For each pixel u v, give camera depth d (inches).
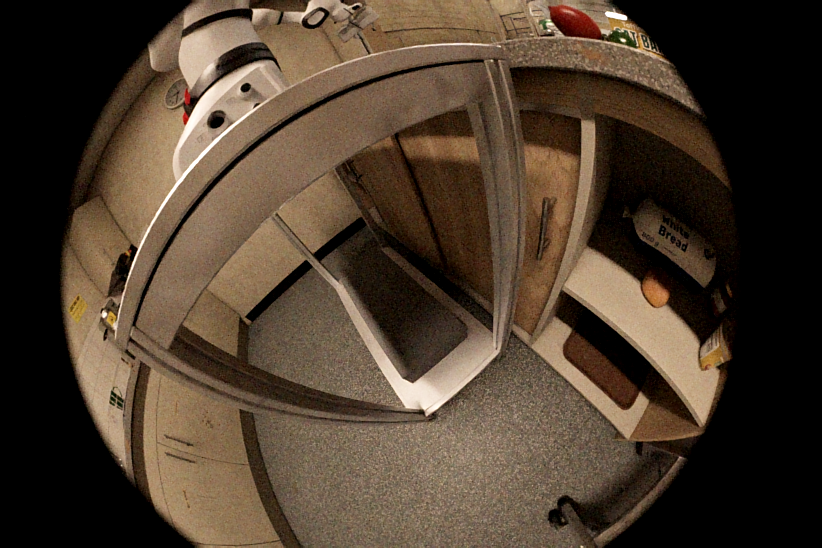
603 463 8.32
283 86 4.69
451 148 14.87
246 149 2.54
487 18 90.42
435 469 20.09
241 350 50.53
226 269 48.95
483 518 11.43
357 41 23.37
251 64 3.37
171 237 2.29
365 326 35.13
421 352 24.27
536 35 3.44
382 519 15.02
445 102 4.03
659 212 6.19
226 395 4.66
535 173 9.92
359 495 19.13
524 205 8.54
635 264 9.61
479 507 13.20
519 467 15.67
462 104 4.27
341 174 33.77
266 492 18.25
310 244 62.55
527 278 17.86
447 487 17.38
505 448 18.68
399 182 26.46
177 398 16.62
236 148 2.35
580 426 15.04
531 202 11.86
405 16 77.75
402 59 2.82
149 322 2.17
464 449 20.95
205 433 17.50
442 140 14.94
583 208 7.40
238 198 2.91
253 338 56.16
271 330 54.63
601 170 7.04
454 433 23.21
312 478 22.48
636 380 11.10
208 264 3.03
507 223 8.91
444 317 26.17
